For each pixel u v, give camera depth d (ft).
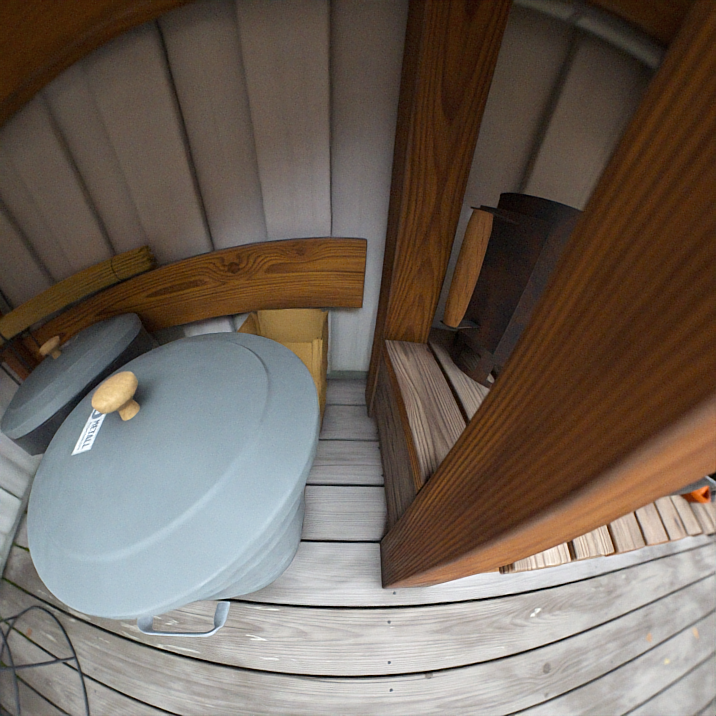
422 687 1.013
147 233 0.859
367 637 1.177
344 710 0.991
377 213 0.881
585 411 0.184
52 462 0.550
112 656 1.103
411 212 0.610
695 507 0.577
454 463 0.563
